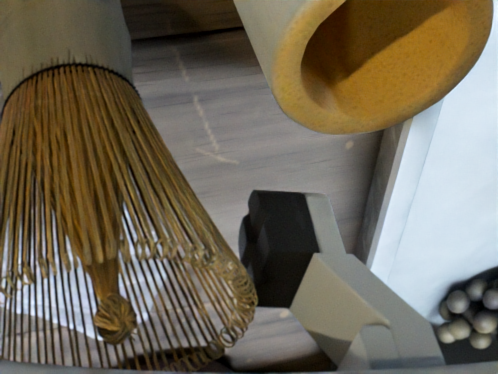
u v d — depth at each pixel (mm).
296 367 411
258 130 269
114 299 123
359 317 130
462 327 391
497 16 276
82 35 157
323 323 137
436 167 323
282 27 93
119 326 121
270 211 141
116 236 135
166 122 249
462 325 392
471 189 347
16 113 148
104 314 121
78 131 130
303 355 404
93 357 325
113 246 107
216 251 119
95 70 150
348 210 325
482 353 467
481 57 288
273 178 290
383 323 127
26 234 108
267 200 143
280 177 292
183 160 264
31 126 132
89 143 128
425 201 337
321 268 135
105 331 120
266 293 140
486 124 318
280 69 96
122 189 119
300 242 137
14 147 130
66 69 147
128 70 164
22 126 134
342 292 132
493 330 423
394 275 372
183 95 244
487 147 329
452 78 111
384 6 123
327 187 308
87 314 301
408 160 246
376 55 118
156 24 222
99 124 134
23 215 147
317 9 92
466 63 110
